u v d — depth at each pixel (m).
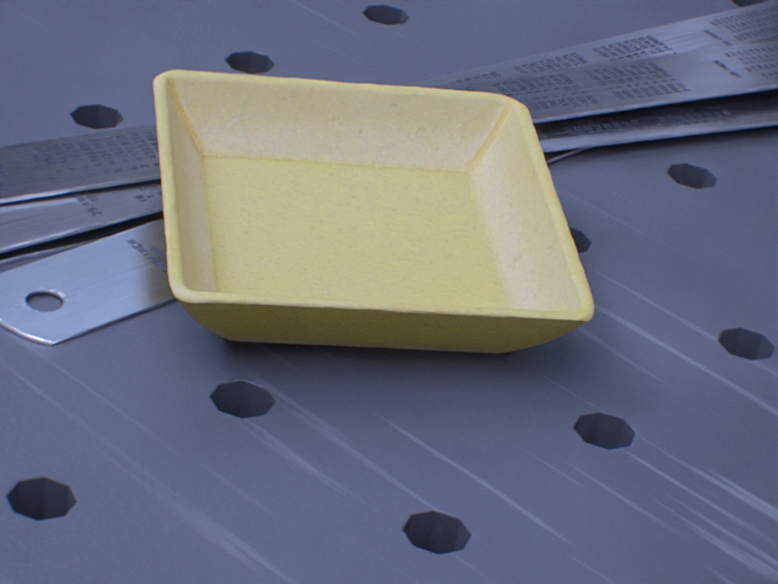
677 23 0.586
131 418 0.410
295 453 0.408
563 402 0.434
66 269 0.448
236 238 0.456
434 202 0.480
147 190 0.475
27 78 0.520
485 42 0.570
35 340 0.427
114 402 0.414
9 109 0.506
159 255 0.457
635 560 0.394
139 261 0.455
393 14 0.583
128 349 0.430
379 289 0.450
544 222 0.458
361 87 0.487
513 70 0.549
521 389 0.436
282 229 0.462
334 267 0.453
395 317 0.422
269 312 0.417
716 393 0.444
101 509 0.386
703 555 0.398
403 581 0.381
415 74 0.549
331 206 0.472
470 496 0.404
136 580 0.371
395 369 0.436
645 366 0.449
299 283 0.447
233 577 0.376
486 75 0.544
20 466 0.393
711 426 0.434
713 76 0.553
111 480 0.394
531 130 0.483
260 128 0.483
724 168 0.529
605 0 0.604
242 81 0.481
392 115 0.489
